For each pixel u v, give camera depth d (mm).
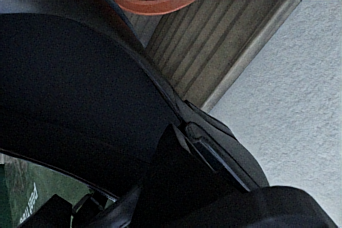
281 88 293
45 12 88
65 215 141
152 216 54
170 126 117
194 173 60
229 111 345
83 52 137
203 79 341
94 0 105
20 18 119
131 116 167
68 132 166
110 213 107
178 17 373
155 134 178
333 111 256
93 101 157
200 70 344
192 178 58
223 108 352
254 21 285
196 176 58
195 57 350
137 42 122
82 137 170
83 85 149
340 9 250
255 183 170
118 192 165
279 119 296
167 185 63
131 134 175
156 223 51
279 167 297
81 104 157
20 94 144
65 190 239
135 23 394
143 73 149
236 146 183
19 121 151
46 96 149
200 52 344
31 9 86
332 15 255
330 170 258
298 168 281
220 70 320
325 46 260
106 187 160
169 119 172
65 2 93
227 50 312
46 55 134
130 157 188
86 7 99
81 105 157
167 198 57
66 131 165
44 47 131
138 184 107
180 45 371
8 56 130
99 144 175
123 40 110
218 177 52
